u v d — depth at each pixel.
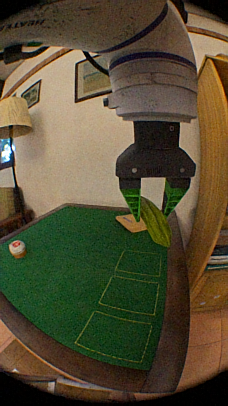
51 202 1.033
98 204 0.865
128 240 0.452
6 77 0.803
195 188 0.617
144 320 0.165
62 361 0.064
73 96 0.683
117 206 0.819
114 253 0.388
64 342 0.110
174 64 0.054
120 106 0.101
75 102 0.680
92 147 0.756
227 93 0.325
